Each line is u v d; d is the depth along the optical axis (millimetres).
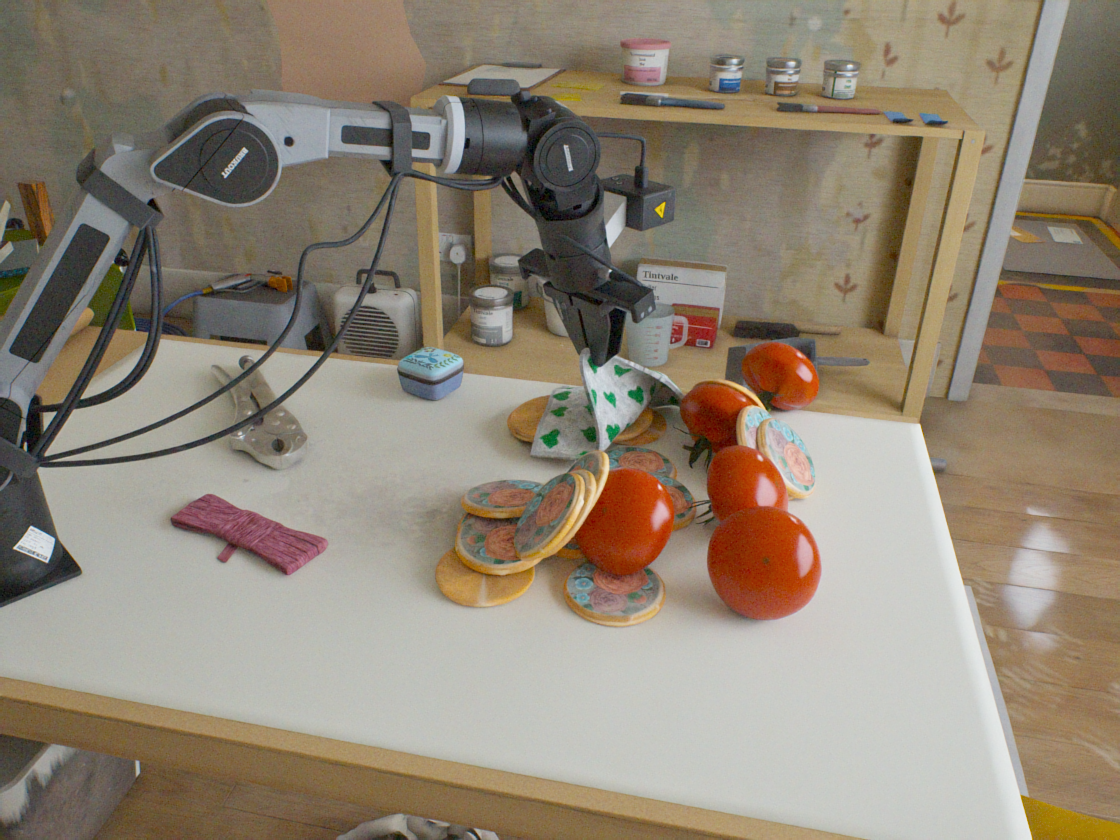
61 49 2724
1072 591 1901
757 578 674
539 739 599
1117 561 1993
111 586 725
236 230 2881
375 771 581
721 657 669
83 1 2642
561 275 810
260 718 611
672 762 586
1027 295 3386
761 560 674
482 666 656
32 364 654
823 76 2333
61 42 2714
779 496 761
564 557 765
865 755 593
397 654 665
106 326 645
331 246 673
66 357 1085
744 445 823
